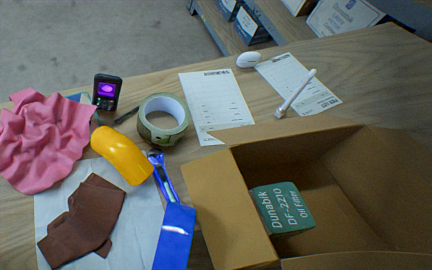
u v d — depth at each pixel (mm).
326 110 770
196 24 2247
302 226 524
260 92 804
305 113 765
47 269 593
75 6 2393
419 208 549
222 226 524
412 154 574
